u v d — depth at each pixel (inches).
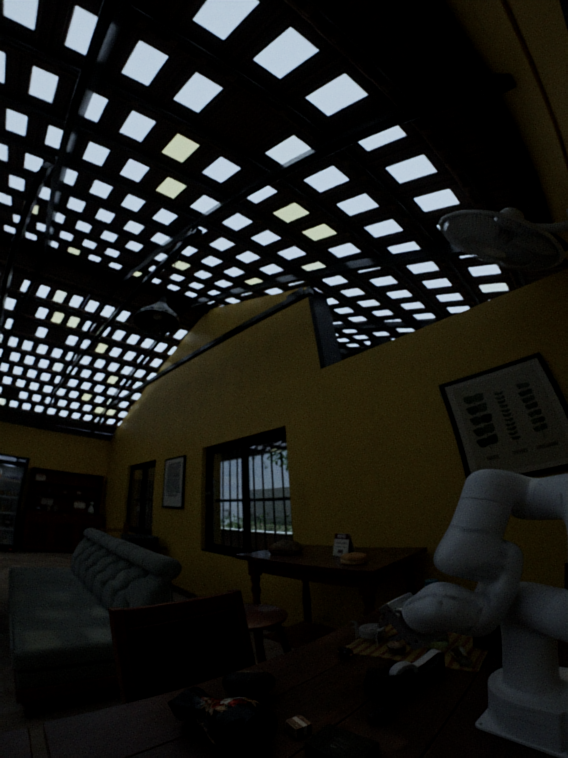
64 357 166.36
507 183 37.87
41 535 149.88
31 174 56.31
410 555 44.06
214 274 116.38
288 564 46.70
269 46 21.70
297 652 19.63
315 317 100.40
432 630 10.52
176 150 48.27
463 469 51.83
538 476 41.38
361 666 16.07
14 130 38.54
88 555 74.42
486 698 9.10
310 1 13.71
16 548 141.51
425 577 46.83
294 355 101.38
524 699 6.81
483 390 53.82
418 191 47.95
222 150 46.17
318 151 39.10
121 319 161.96
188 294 156.46
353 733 7.74
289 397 95.67
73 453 205.90
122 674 16.60
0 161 49.10
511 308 54.50
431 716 8.62
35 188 46.34
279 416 95.76
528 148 26.90
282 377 101.69
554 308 47.49
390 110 30.19
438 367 63.62
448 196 47.57
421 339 69.12
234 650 24.99
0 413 178.68
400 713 9.40
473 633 9.44
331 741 7.28
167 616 24.08
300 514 75.30
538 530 37.40
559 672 7.93
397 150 38.84
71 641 30.51
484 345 57.11
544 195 35.03
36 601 44.62
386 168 44.50
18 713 18.38
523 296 52.97
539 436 43.22
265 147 44.67
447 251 60.77
